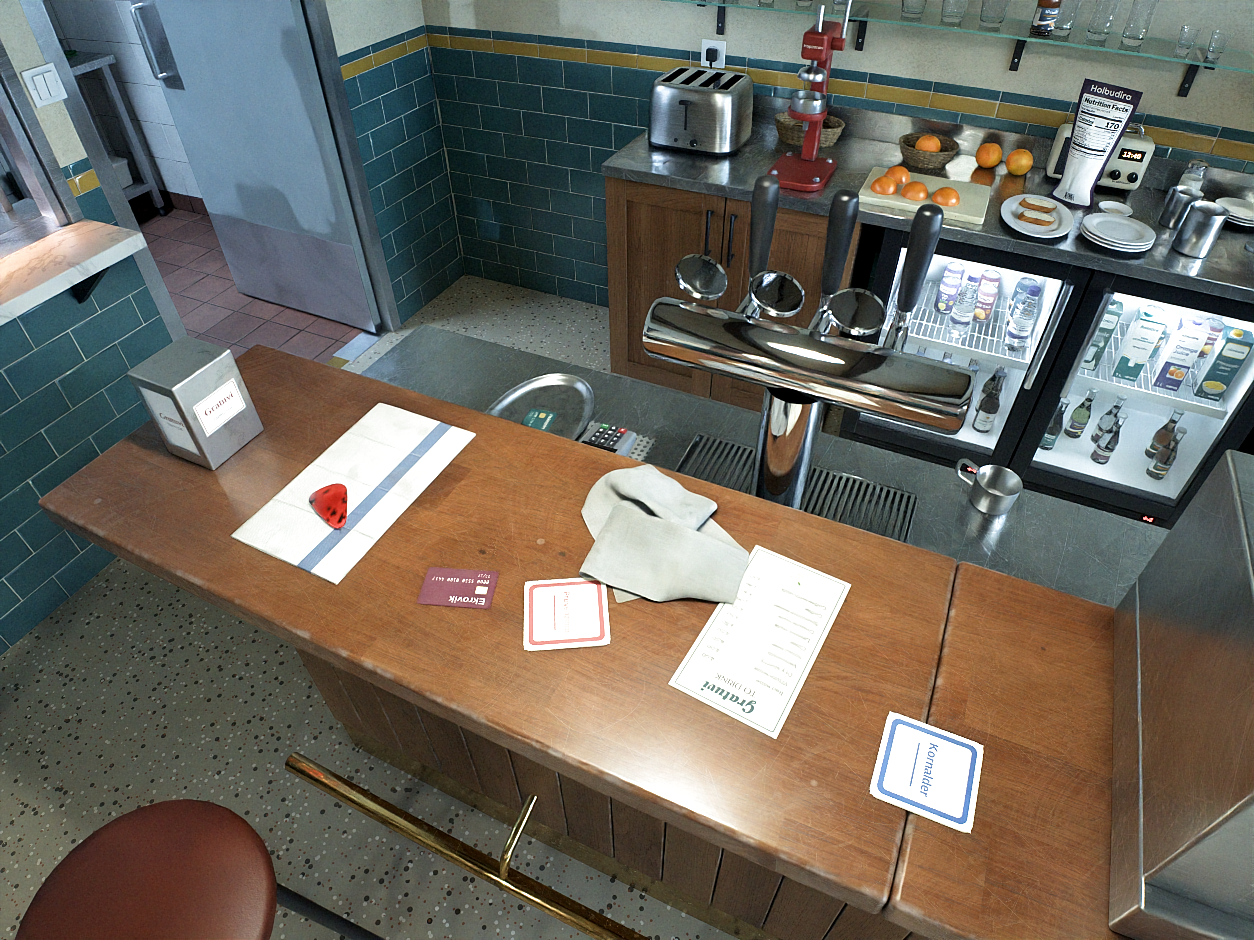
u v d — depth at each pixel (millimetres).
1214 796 500
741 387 2616
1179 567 683
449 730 1430
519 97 2890
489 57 2835
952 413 805
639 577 862
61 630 2105
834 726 733
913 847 646
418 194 3131
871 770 699
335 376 1173
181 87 2809
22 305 1635
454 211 3387
